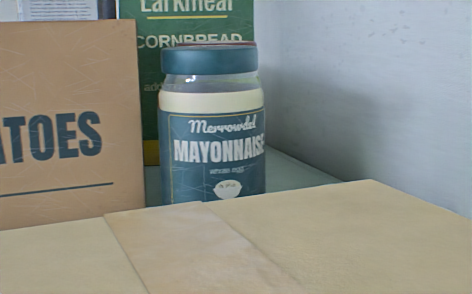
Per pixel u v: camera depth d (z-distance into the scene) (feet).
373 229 0.830
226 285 0.661
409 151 1.895
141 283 0.674
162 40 2.459
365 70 2.089
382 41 1.979
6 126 1.524
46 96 1.546
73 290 0.660
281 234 0.818
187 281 0.672
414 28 1.817
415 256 0.735
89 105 1.590
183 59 1.551
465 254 0.738
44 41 1.520
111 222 0.873
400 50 1.892
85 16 6.893
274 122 2.865
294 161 2.597
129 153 1.653
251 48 1.603
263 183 1.696
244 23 2.502
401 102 1.911
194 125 1.560
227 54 1.546
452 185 1.720
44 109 1.550
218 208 0.934
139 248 0.772
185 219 0.880
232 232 0.823
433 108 1.768
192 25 2.468
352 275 0.685
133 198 1.681
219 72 1.549
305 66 2.512
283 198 0.979
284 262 0.724
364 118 2.123
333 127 2.336
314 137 2.493
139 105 1.639
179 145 1.591
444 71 1.709
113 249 0.775
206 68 1.544
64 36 1.536
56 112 1.563
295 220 0.873
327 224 0.854
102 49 1.576
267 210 0.920
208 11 2.468
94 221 0.885
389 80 1.962
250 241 0.794
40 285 0.674
